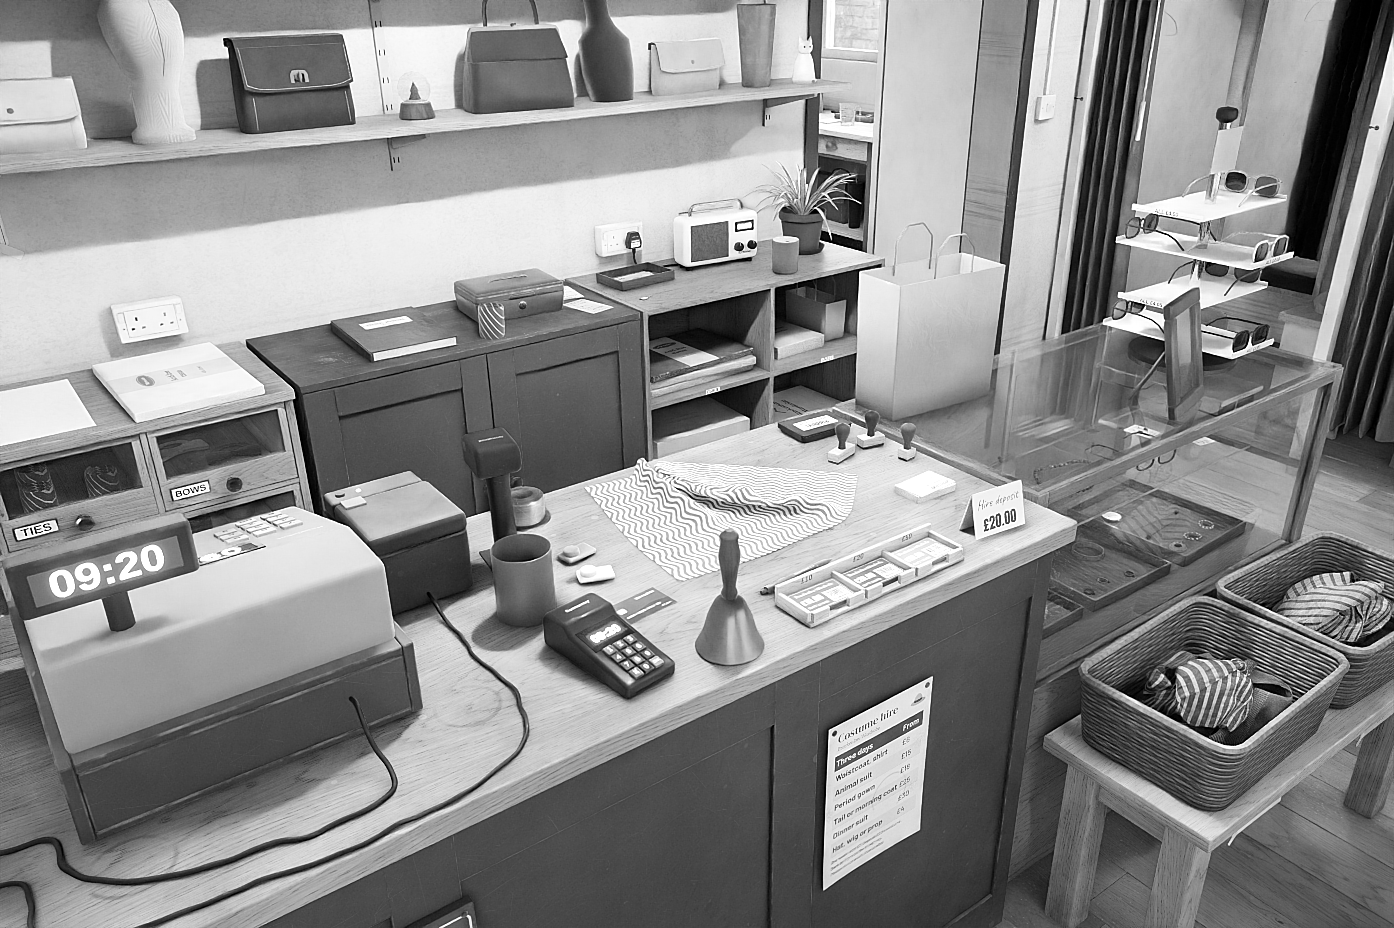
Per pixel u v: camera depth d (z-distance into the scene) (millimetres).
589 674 1357
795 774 1525
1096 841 2098
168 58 2253
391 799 1161
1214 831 1806
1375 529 3643
